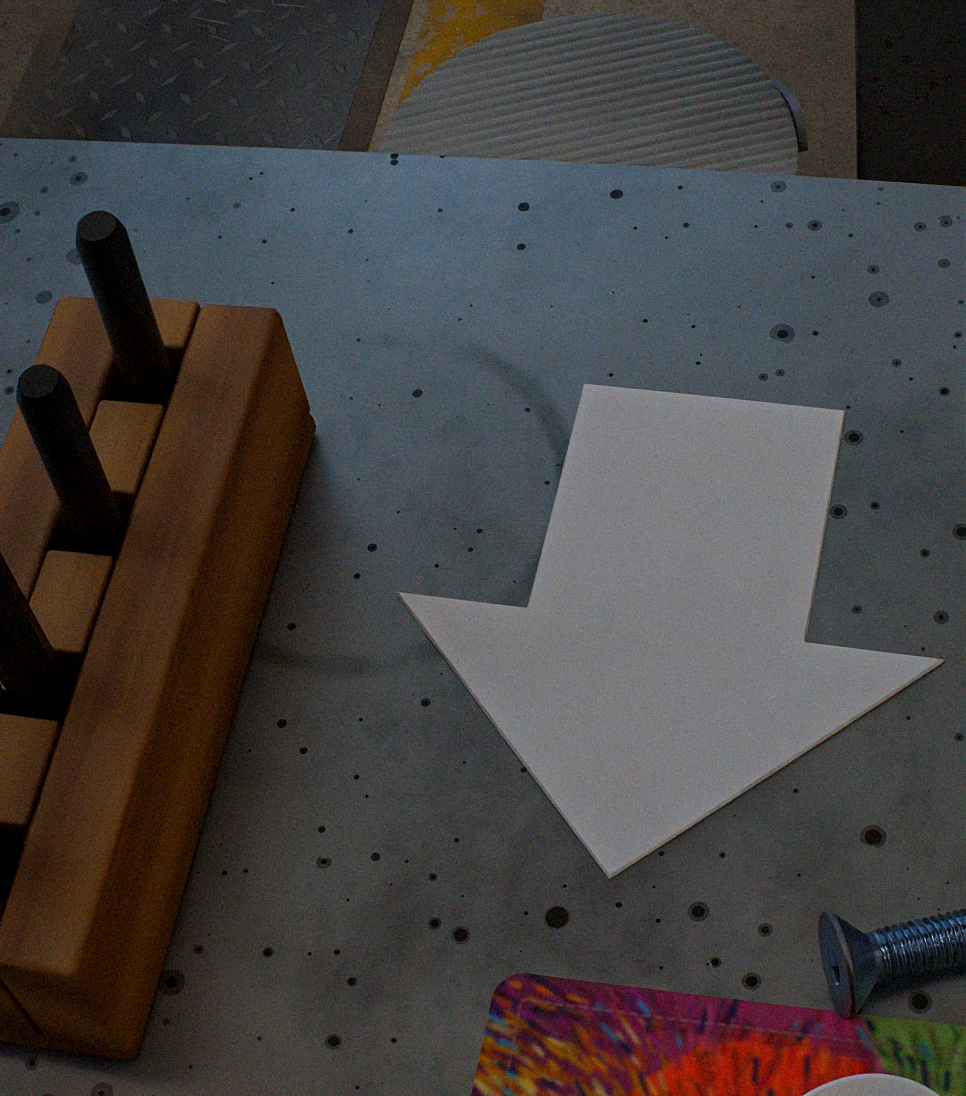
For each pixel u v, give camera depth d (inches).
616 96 57.28
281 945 20.49
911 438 22.58
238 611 21.69
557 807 20.84
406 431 23.51
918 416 22.71
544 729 21.29
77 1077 20.04
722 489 22.50
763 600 21.73
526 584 22.27
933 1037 19.05
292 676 22.06
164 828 20.20
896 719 20.87
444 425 23.48
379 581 22.53
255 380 21.66
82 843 19.09
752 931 19.92
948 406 22.73
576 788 20.90
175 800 20.42
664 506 22.49
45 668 19.65
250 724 21.83
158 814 20.02
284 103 74.20
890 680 21.05
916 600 21.54
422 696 21.73
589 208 24.86
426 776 21.25
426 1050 19.73
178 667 20.20
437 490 23.04
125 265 20.13
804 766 20.74
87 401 21.76
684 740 21.01
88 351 22.11
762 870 20.23
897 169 57.87
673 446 22.87
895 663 21.14
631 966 19.90
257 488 21.92
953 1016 19.21
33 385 18.95
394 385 23.87
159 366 21.43
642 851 20.45
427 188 25.36
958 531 21.90
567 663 21.65
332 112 73.64
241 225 25.46
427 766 21.30
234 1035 20.06
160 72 75.92
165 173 26.09
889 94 55.70
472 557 22.53
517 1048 19.54
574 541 22.41
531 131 57.01
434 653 21.98
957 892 19.83
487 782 21.12
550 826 20.78
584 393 23.40
